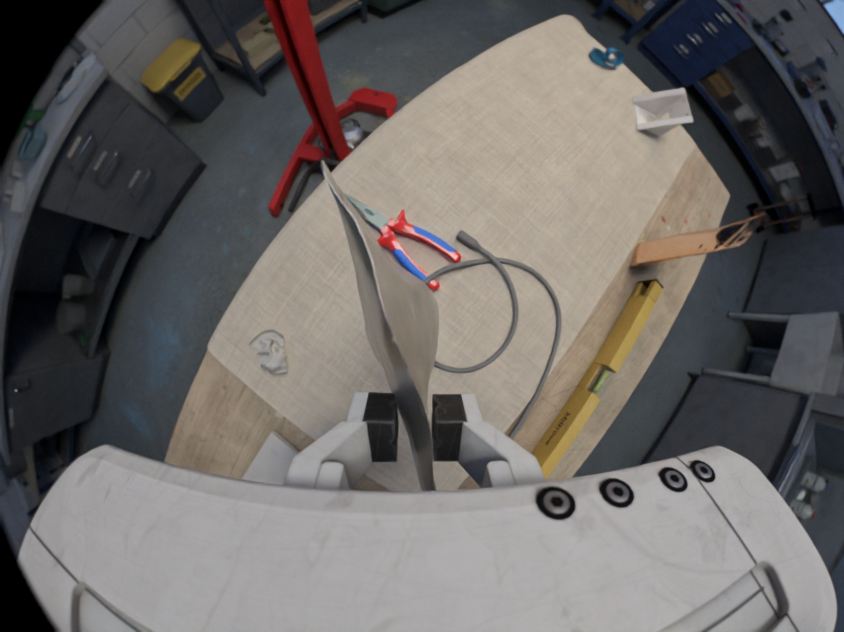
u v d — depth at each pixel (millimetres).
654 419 1612
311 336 378
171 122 787
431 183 397
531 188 431
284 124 1004
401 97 1124
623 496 55
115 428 853
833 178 931
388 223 367
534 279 445
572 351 472
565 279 457
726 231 324
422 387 141
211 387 344
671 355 1601
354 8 840
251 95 921
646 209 487
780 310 1401
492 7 1145
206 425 344
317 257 369
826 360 869
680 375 1636
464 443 89
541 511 52
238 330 345
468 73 383
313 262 368
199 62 538
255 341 352
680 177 507
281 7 272
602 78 446
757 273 1778
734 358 1788
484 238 422
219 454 352
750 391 1172
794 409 890
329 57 996
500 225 426
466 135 400
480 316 430
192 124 843
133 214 623
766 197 1850
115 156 357
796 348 1086
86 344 615
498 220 424
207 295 1007
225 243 1007
